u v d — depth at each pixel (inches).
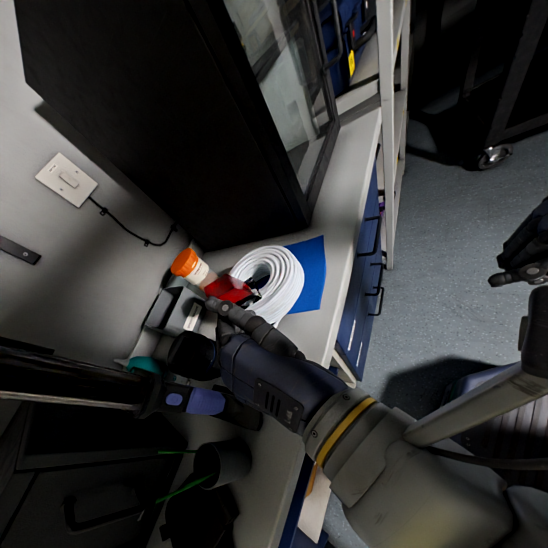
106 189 17.73
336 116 17.60
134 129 12.19
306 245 14.75
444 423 2.65
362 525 3.16
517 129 29.68
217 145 11.39
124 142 13.41
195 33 7.24
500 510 2.29
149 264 21.78
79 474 8.32
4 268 13.48
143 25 7.48
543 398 16.26
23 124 13.22
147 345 21.45
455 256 33.10
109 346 19.54
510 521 2.22
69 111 12.44
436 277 33.60
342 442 3.65
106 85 10.17
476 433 17.85
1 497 6.46
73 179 15.47
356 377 28.23
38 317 15.21
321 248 13.68
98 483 8.95
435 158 44.09
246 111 9.27
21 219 13.84
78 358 17.60
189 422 13.89
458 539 2.45
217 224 18.80
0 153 12.62
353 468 3.29
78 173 15.77
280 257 12.70
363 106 40.54
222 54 7.61
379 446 3.23
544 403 16.11
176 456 12.34
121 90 10.18
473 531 2.37
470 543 2.39
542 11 20.45
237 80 8.25
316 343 10.81
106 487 9.25
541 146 31.73
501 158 33.42
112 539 9.67
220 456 8.39
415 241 38.71
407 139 52.22
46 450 7.45
